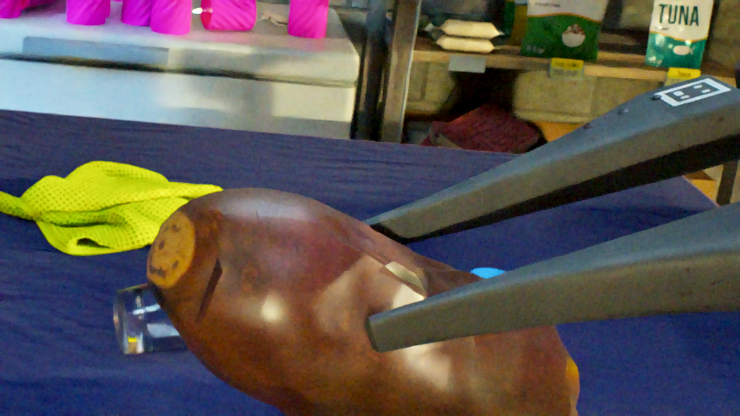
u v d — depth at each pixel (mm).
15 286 1063
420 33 2402
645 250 275
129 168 1349
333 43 2156
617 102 2715
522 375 334
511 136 2371
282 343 292
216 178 1429
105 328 993
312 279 294
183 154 1518
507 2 2417
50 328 985
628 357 1023
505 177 358
